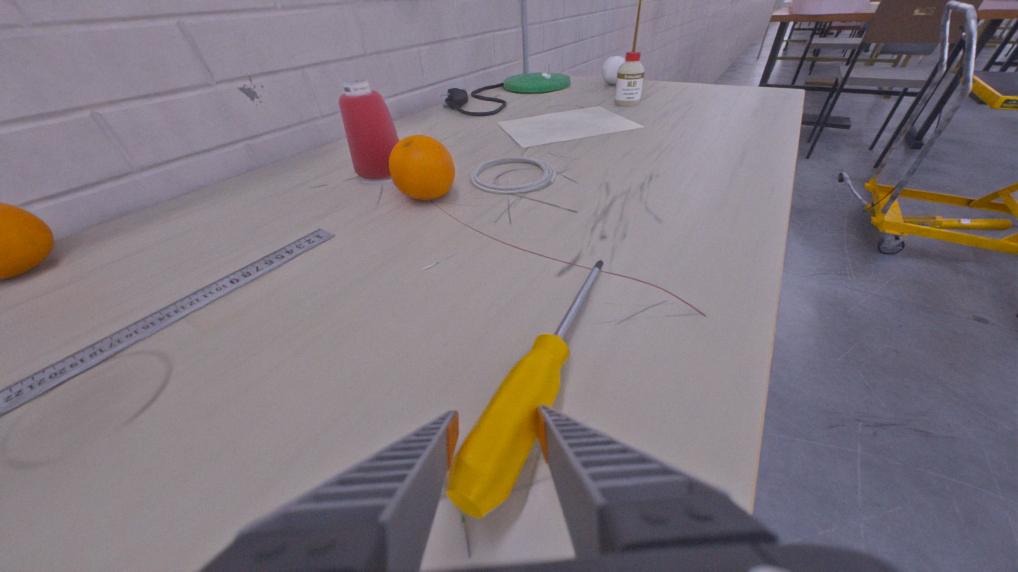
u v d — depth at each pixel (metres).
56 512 0.167
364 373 0.220
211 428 0.197
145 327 0.260
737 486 0.161
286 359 0.232
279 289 0.290
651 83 0.804
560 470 0.109
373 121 0.406
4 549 0.157
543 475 0.169
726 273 0.277
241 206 0.416
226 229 0.374
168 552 0.153
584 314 0.250
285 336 0.249
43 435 0.199
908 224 1.459
